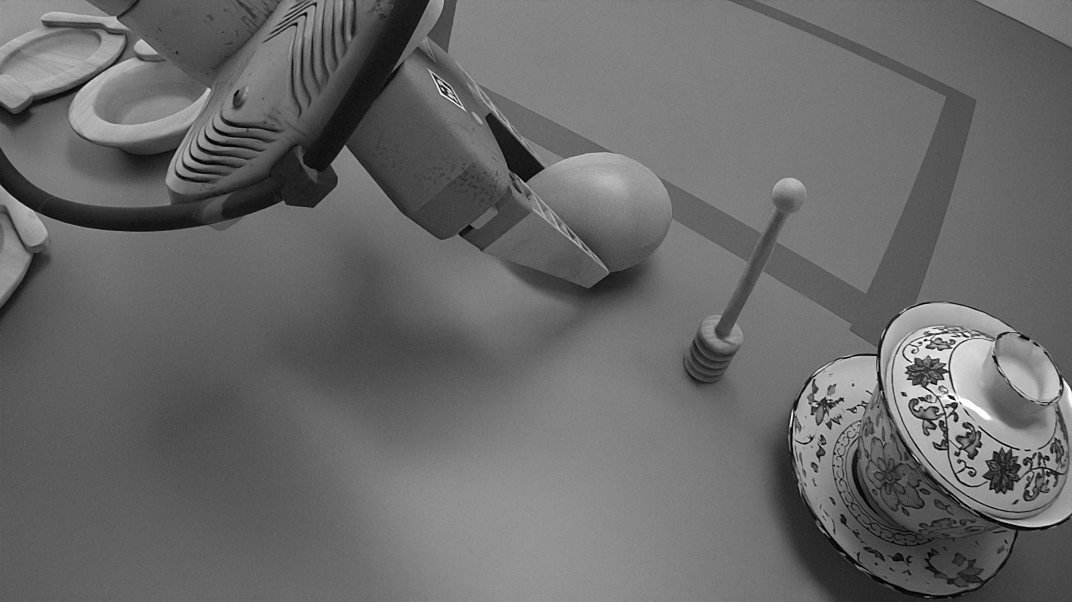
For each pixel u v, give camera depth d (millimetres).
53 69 480
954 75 504
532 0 568
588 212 287
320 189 157
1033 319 291
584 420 264
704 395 271
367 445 257
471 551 224
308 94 149
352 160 393
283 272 326
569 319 304
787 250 336
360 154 212
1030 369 170
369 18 139
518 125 420
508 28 525
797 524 223
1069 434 171
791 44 525
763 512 229
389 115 206
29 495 233
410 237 345
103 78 416
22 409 263
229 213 158
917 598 194
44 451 248
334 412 268
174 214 159
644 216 286
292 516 234
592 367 284
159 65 432
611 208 285
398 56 138
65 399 268
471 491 242
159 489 239
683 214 357
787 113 439
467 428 262
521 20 536
